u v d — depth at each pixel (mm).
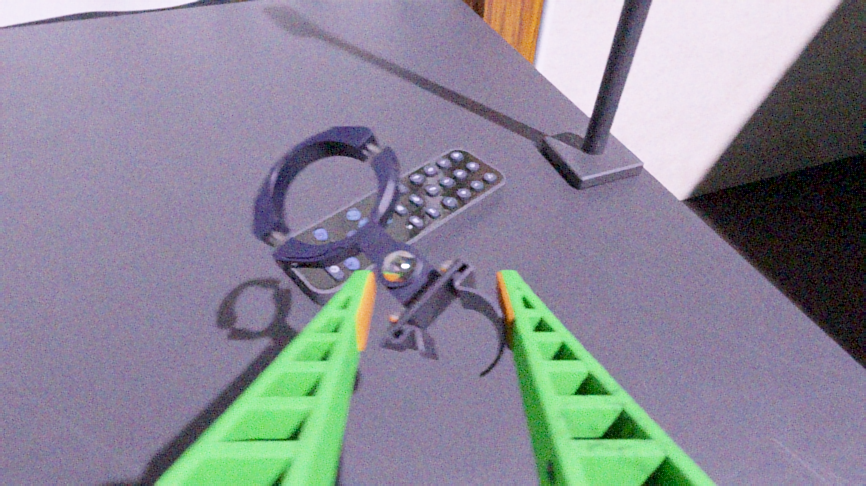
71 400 255
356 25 582
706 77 1180
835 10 1176
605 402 84
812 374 278
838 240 1416
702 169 1445
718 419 258
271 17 590
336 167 395
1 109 438
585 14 940
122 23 567
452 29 581
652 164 1344
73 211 351
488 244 340
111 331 284
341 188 377
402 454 241
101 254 324
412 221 332
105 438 242
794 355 286
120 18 576
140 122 430
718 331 296
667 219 363
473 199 352
